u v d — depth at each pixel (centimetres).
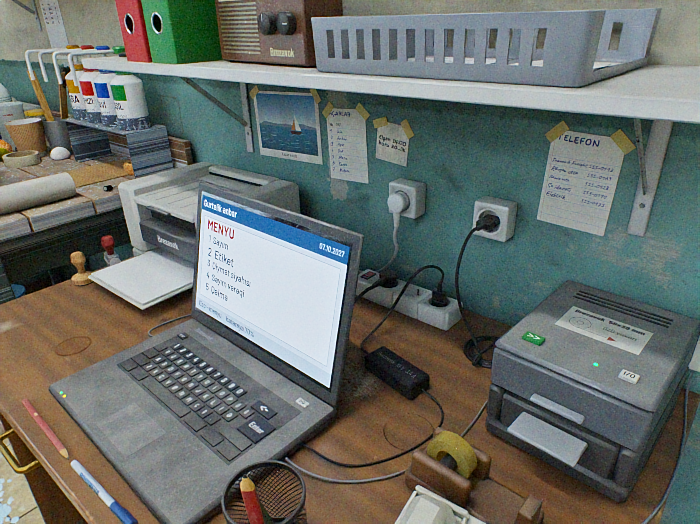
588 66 46.1
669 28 62.7
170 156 140.0
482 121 83.0
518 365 60.6
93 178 137.5
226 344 85.0
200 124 135.3
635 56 63.3
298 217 70.6
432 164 92.2
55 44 174.4
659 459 64.0
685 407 71.3
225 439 65.7
